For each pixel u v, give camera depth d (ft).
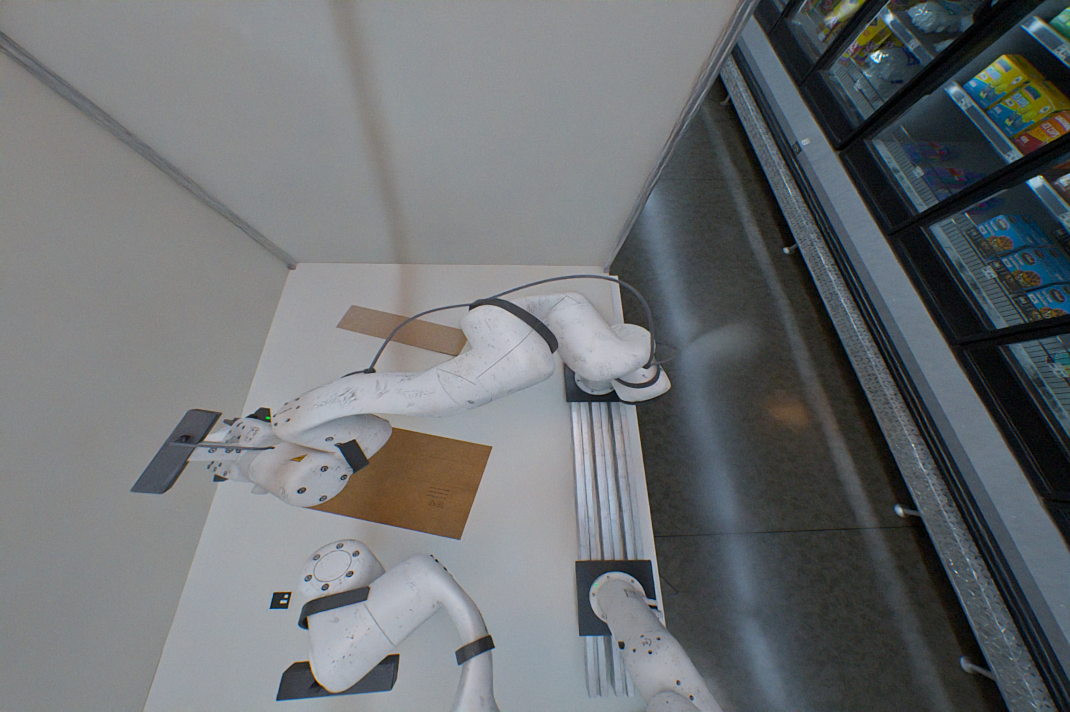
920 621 4.623
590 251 3.673
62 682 1.930
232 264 3.066
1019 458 4.278
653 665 1.671
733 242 7.209
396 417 3.211
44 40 1.684
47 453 1.863
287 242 3.471
